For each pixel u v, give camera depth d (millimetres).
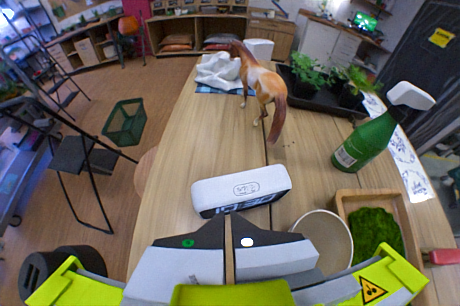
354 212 222
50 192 866
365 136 205
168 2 1553
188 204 238
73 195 896
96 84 1830
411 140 1210
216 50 2201
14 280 393
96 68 2221
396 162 312
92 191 942
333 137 341
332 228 179
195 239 72
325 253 178
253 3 1789
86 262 550
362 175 284
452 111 701
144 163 606
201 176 267
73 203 861
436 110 776
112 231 757
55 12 1234
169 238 72
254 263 54
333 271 143
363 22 1534
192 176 266
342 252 154
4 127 508
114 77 1914
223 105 374
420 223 209
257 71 257
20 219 639
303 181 271
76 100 1612
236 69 396
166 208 231
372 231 199
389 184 272
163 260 54
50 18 1316
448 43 503
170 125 330
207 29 2205
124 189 986
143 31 1755
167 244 67
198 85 421
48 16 1259
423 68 832
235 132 326
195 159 285
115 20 1783
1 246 470
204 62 455
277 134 261
